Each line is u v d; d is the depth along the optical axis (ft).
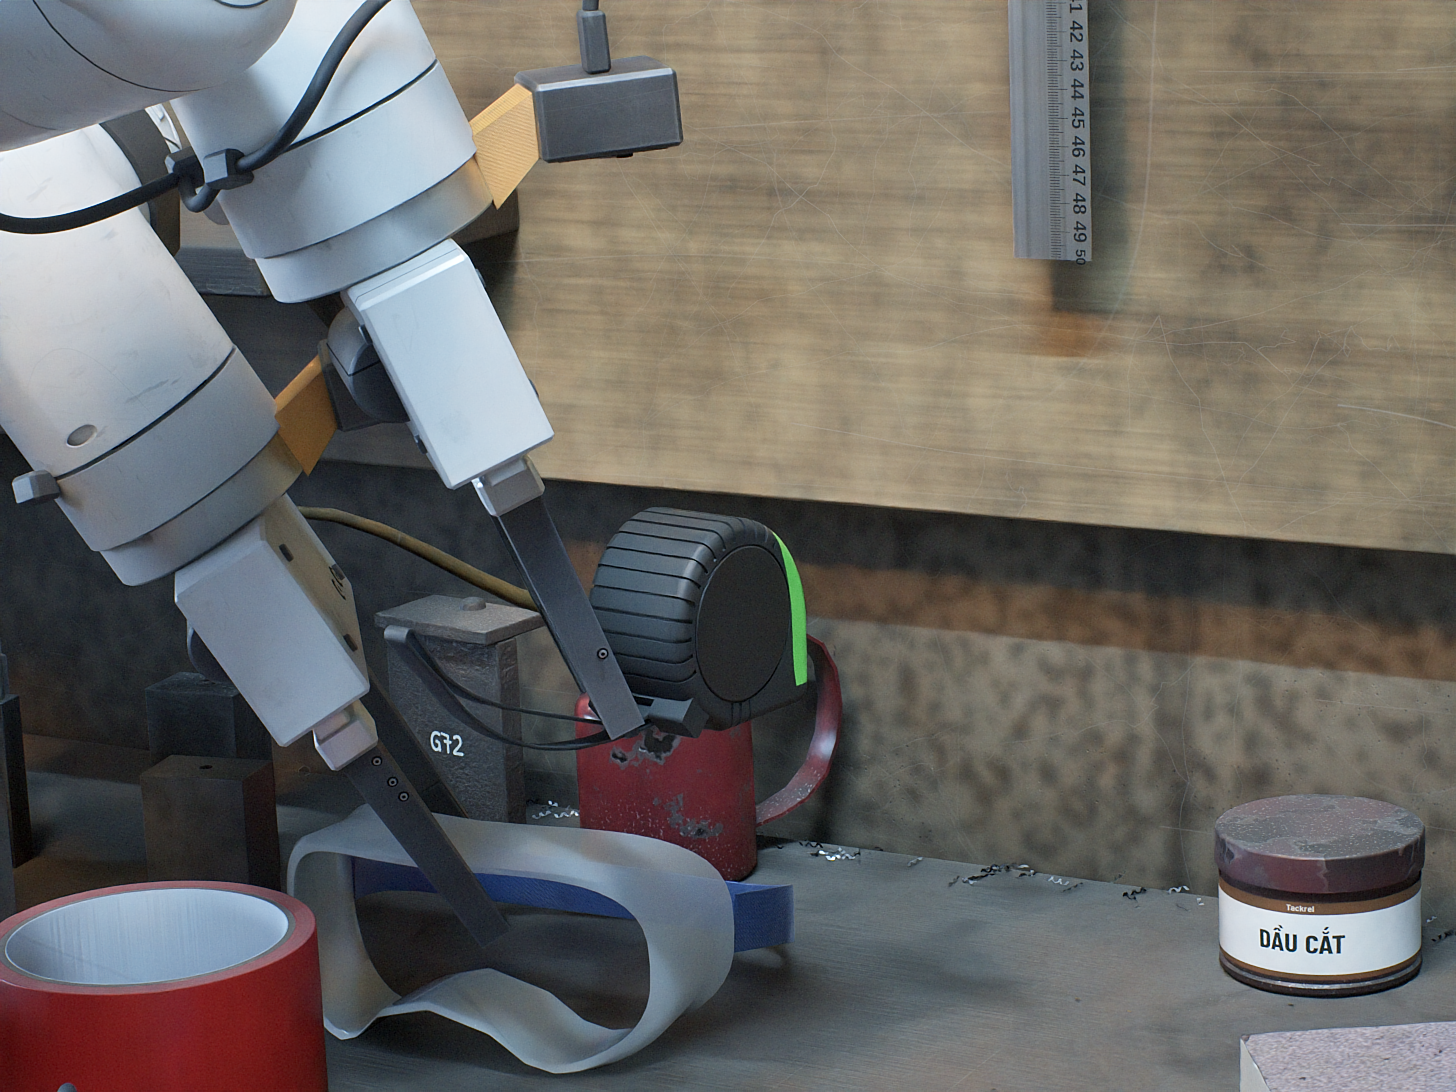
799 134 4.398
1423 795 4.301
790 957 4.240
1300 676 4.347
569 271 4.610
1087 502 4.313
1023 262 4.285
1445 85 3.979
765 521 4.678
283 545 3.689
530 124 3.439
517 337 4.673
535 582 3.458
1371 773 4.329
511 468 3.350
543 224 4.614
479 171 3.444
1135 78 4.161
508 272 4.657
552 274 4.624
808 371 4.466
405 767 4.050
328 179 3.334
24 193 3.598
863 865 4.558
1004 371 4.330
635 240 4.550
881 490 4.452
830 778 4.715
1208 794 4.444
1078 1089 3.809
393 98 3.346
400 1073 3.933
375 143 3.337
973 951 4.234
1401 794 4.315
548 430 3.344
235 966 3.712
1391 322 4.071
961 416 4.373
